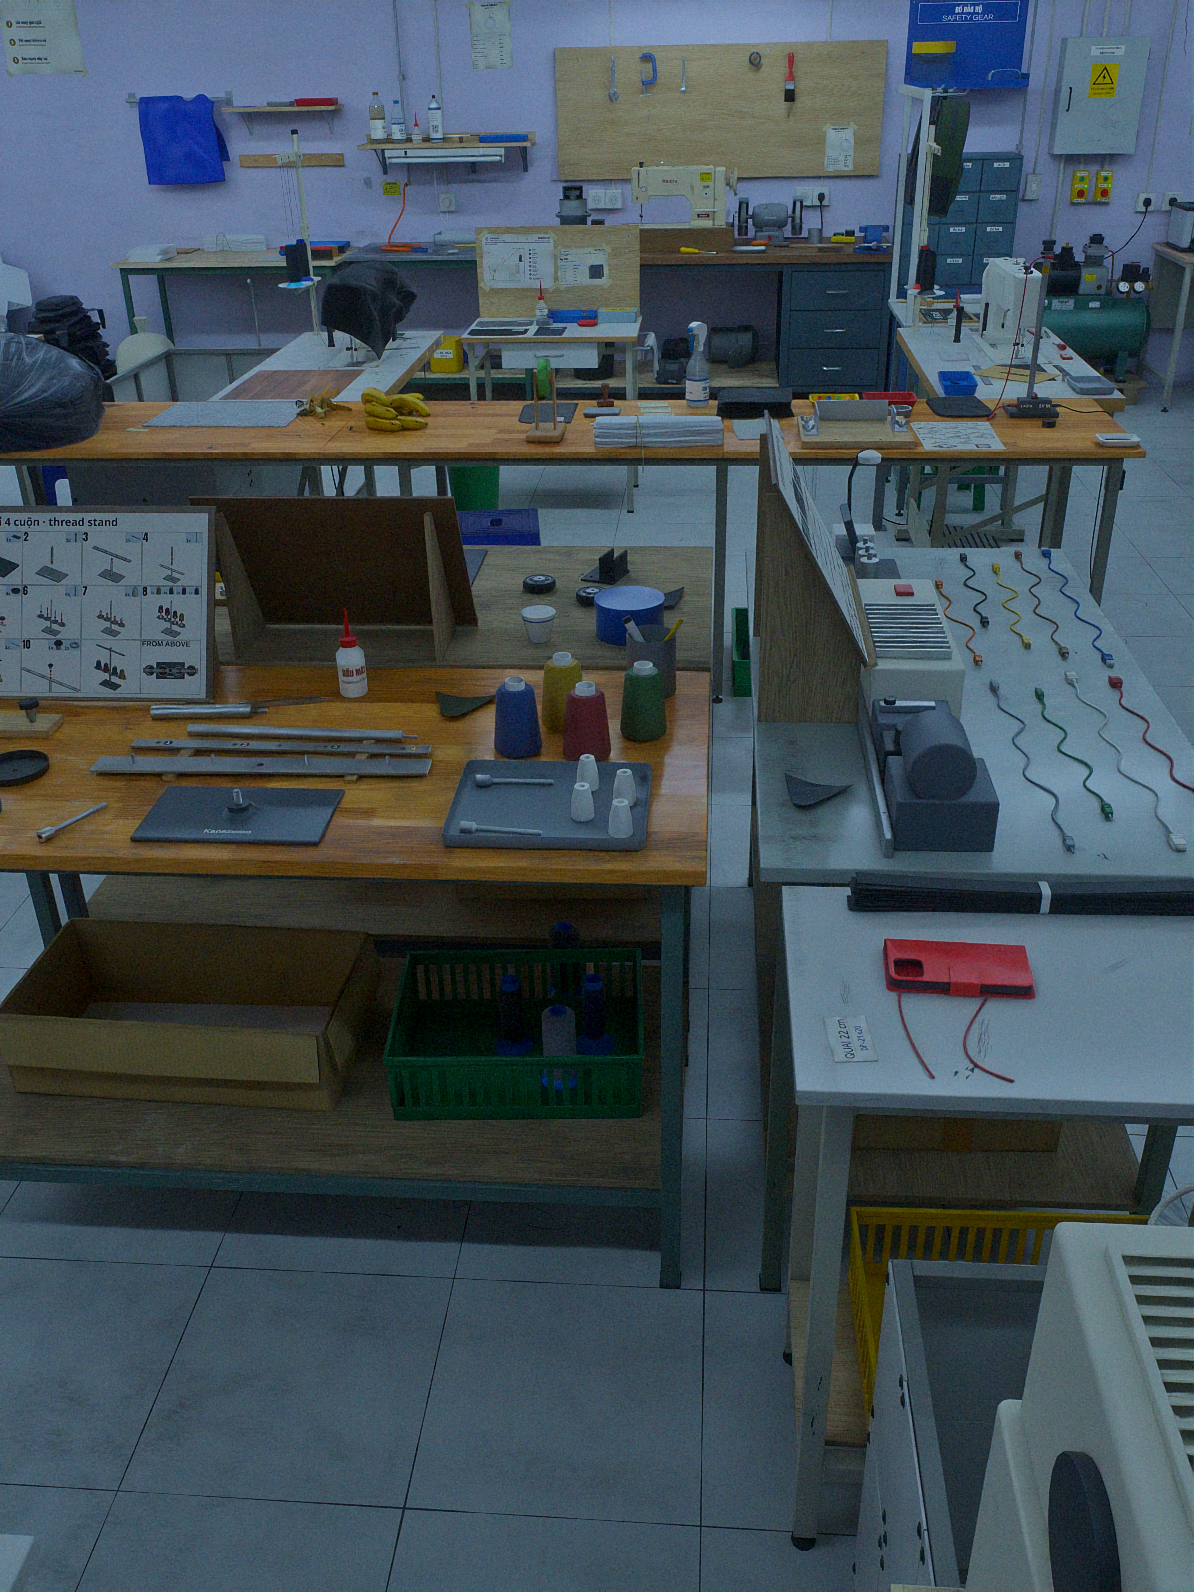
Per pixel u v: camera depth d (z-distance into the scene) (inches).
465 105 286.74
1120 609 186.68
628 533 220.21
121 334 314.91
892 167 286.02
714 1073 104.49
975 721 84.39
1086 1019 58.67
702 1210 92.27
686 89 280.87
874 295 273.13
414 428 158.14
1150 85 275.32
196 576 88.54
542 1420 78.43
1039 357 186.39
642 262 272.86
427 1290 86.82
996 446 146.58
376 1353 82.70
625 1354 82.26
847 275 271.75
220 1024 96.46
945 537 188.08
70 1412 79.55
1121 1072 55.63
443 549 93.06
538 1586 69.98
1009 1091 54.78
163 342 278.58
